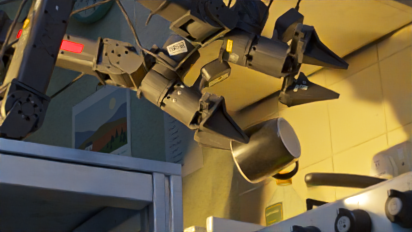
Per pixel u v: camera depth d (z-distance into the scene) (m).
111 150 2.856
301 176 2.218
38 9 1.486
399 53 2.061
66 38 1.808
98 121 2.944
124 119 2.835
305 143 2.229
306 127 2.237
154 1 1.645
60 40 1.483
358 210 1.216
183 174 2.573
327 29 2.056
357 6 1.973
